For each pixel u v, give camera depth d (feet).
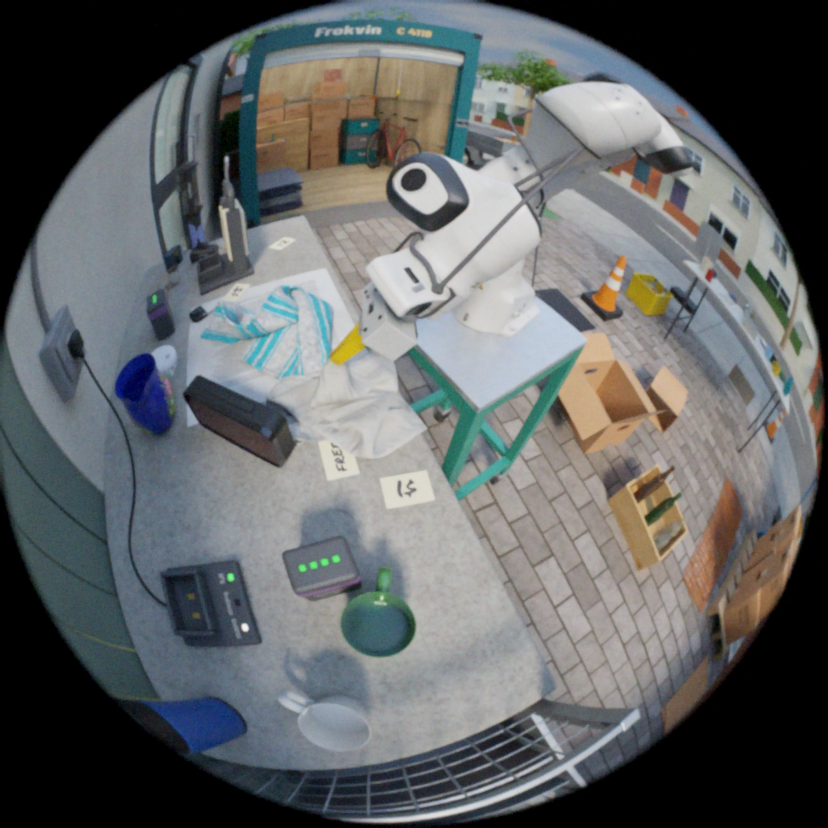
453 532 1.470
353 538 1.416
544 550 3.998
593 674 2.835
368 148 12.327
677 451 5.084
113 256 1.673
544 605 3.548
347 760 0.725
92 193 0.870
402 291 1.071
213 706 0.679
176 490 1.412
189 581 1.115
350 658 1.094
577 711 0.705
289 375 1.848
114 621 0.795
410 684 1.041
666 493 4.068
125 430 1.548
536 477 4.623
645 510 4.236
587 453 4.893
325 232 8.231
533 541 4.070
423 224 1.082
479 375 2.153
